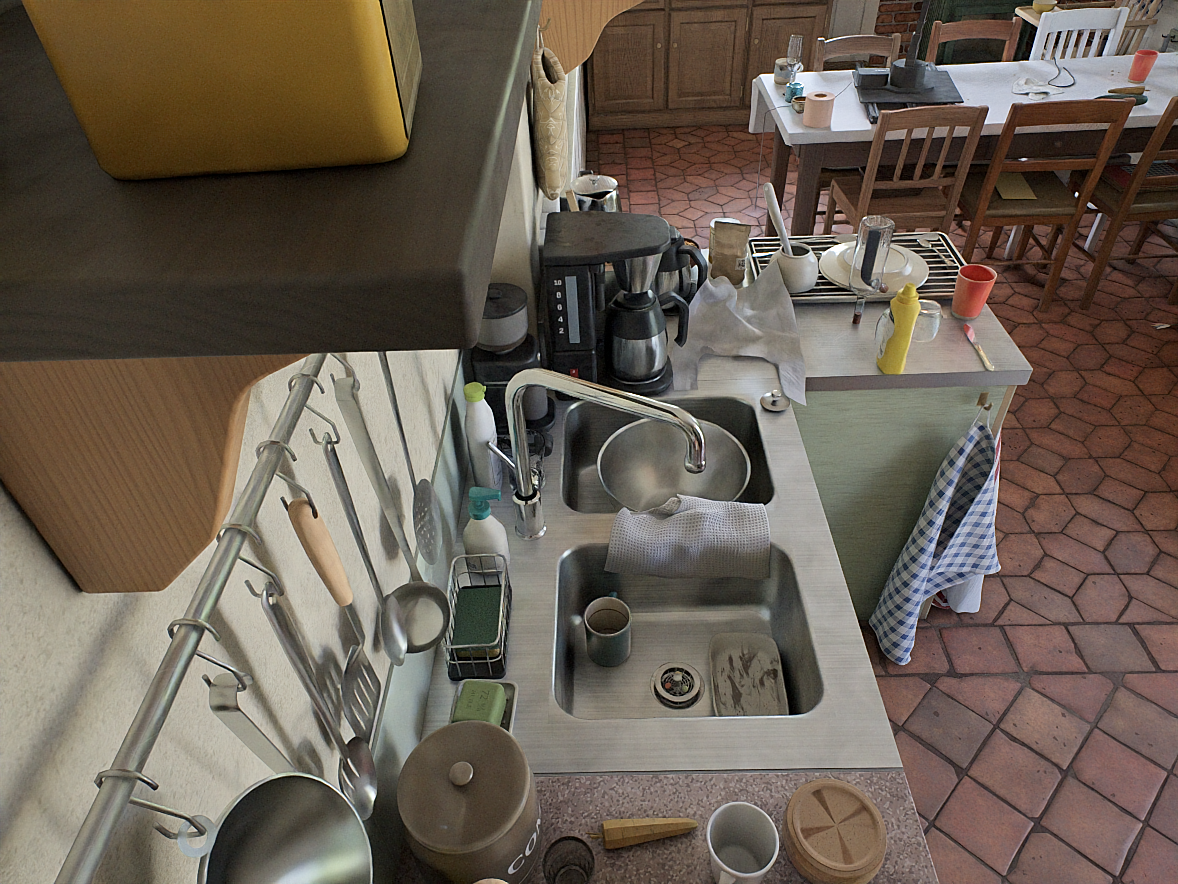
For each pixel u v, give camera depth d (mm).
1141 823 1830
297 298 184
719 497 1637
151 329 189
